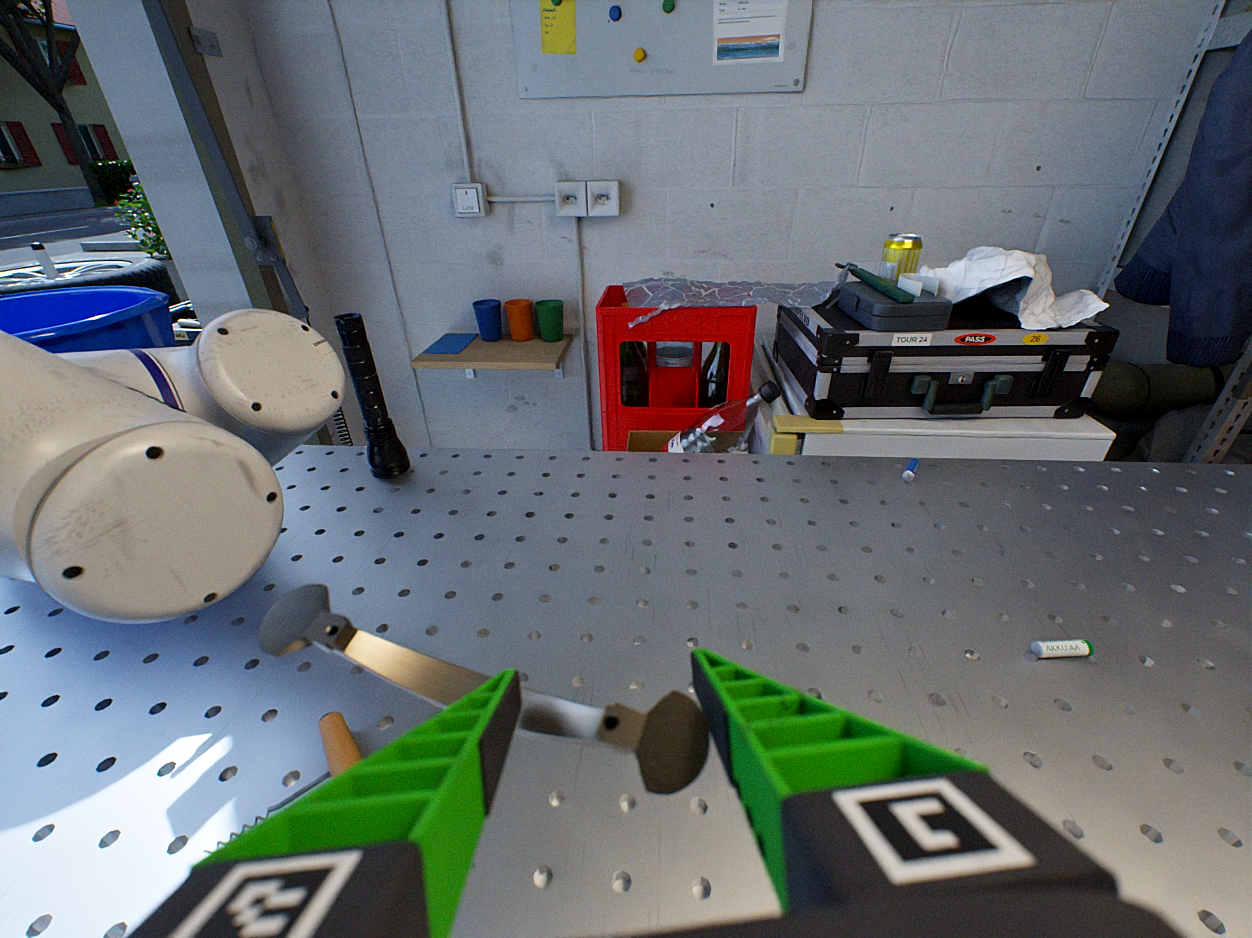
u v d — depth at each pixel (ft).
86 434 0.728
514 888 1.126
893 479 2.485
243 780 1.330
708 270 4.454
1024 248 4.184
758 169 4.055
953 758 0.296
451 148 4.140
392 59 3.873
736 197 4.158
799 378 3.307
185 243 4.106
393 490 2.497
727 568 1.978
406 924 0.243
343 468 2.659
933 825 0.243
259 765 1.363
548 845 1.196
